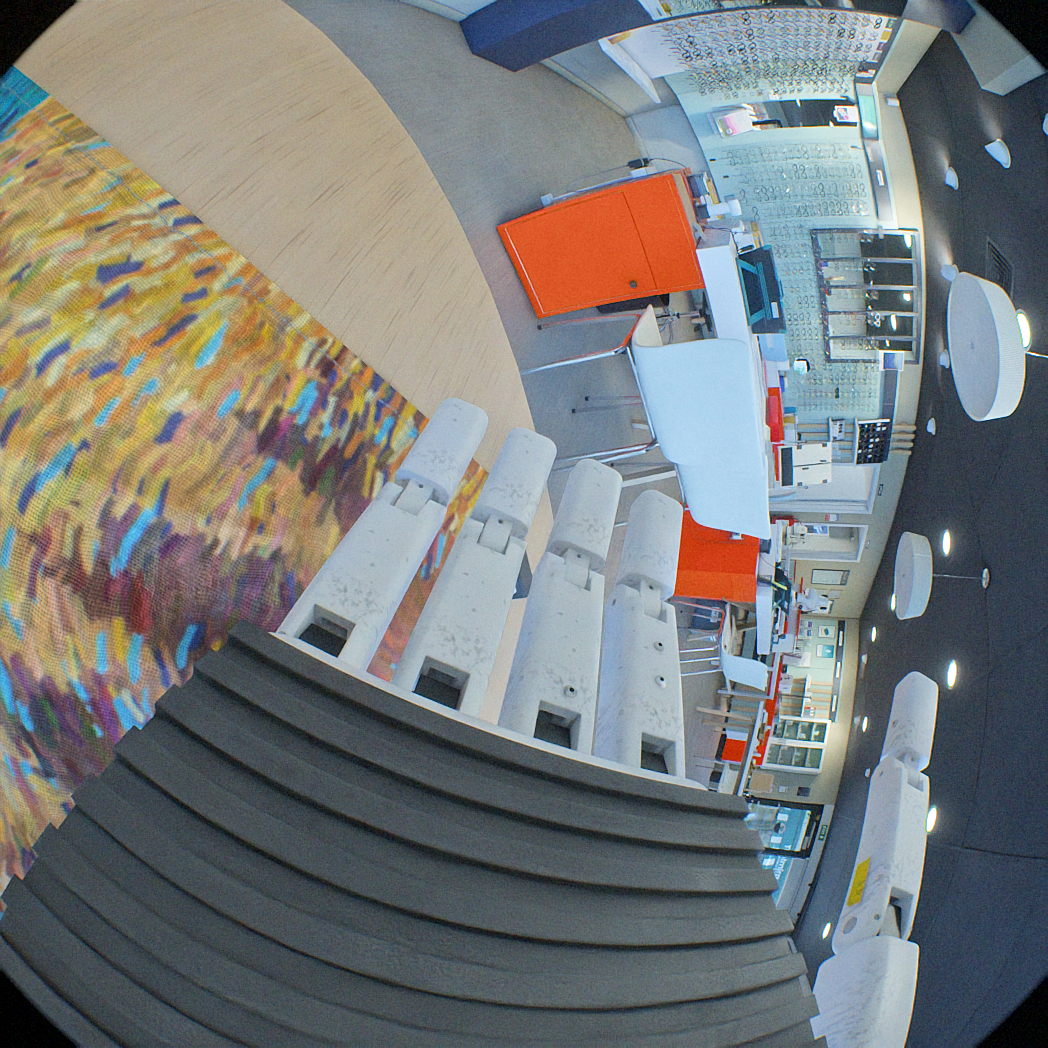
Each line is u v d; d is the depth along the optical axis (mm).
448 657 69
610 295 1370
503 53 1130
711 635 3577
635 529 114
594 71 1700
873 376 3515
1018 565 1395
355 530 81
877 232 2343
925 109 940
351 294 113
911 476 3950
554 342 1669
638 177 1168
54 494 51
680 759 70
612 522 111
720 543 2714
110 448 62
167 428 73
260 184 80
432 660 69
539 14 870
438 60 962
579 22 920
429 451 103
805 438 4607
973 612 2019
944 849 1304
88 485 58
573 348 1799
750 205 2774
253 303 87
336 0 532
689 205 1107
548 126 1597
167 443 74
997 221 894
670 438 1220
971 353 1001
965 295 915
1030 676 1056
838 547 8204
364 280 116
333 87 86
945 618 2602
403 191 122
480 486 164
